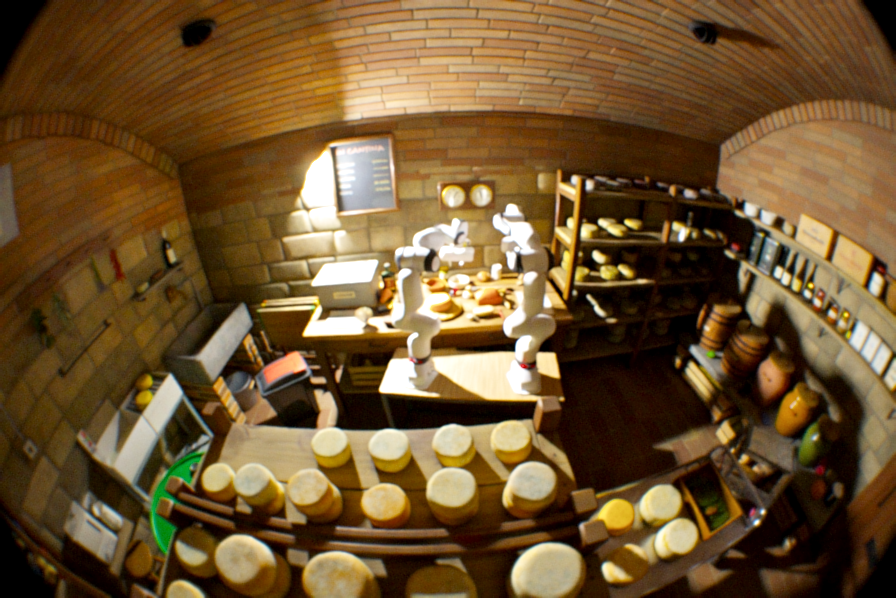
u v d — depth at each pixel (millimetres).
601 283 2177
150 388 1333
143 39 508
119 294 1237
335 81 1442
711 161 2049
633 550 648
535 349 1551
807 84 666
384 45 1216
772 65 742
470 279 2424
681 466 928
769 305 1675
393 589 416
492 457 704
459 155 2017
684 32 865
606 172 2114
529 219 2280
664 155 2041
